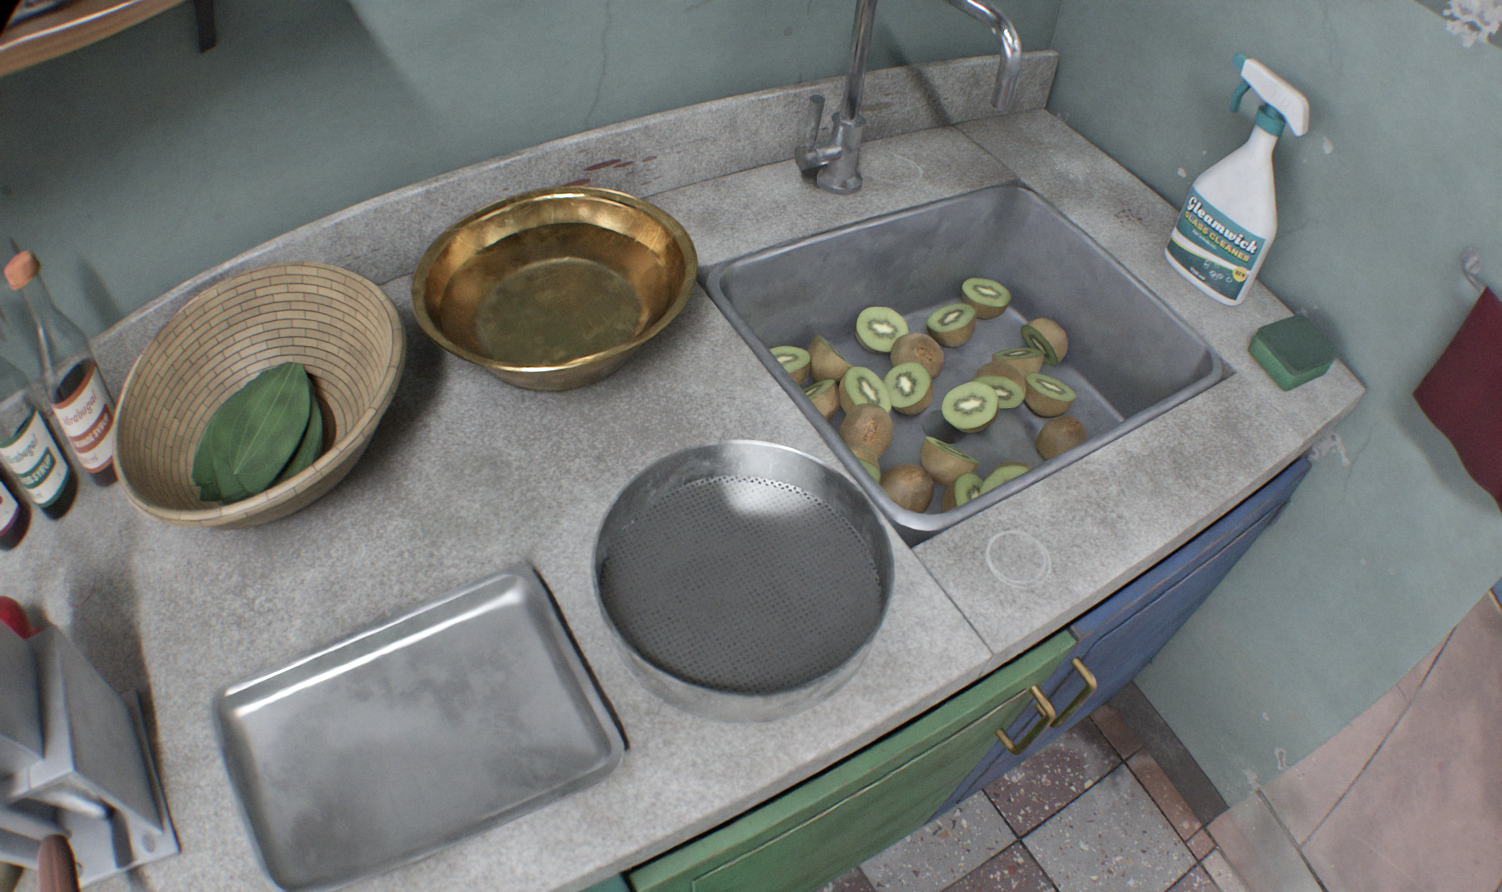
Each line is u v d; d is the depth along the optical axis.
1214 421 0.734
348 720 0.503
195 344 0.621
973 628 0.591
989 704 0.721
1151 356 0.866
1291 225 0.831
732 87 0.852
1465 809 1.286
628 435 0.668
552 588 0.581
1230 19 0.765
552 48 0.709
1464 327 0.601
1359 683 0.935
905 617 0.590
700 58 0.803
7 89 0.381
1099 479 0.679
